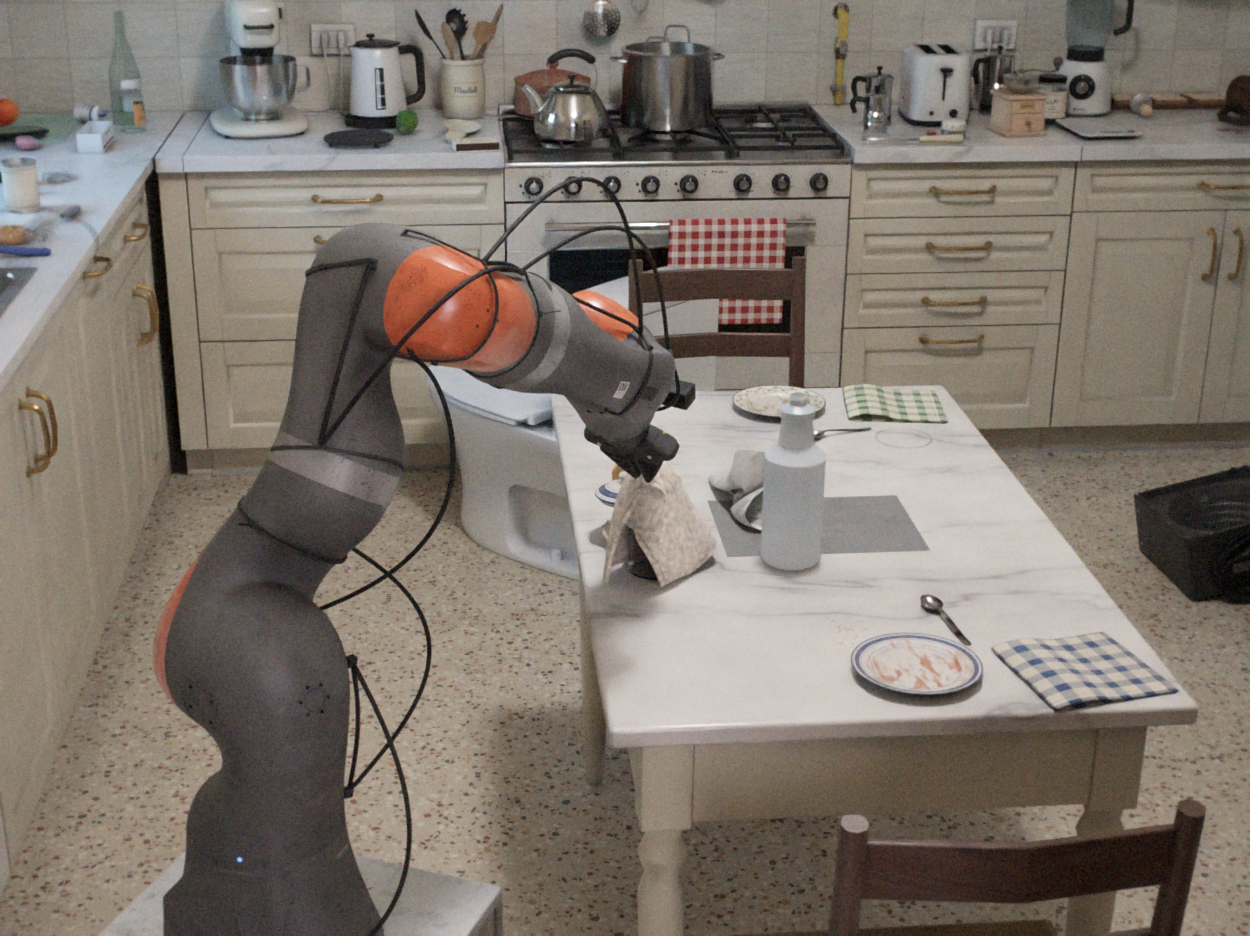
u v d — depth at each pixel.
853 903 1.737
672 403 2.309
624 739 2.131
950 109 4.888
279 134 4.700
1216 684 3.831
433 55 5.067
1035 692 2.216
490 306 1.835
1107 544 4.508
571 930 3.018
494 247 1.853
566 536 4.346
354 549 1.993
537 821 3.325
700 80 4.760
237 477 4.888
